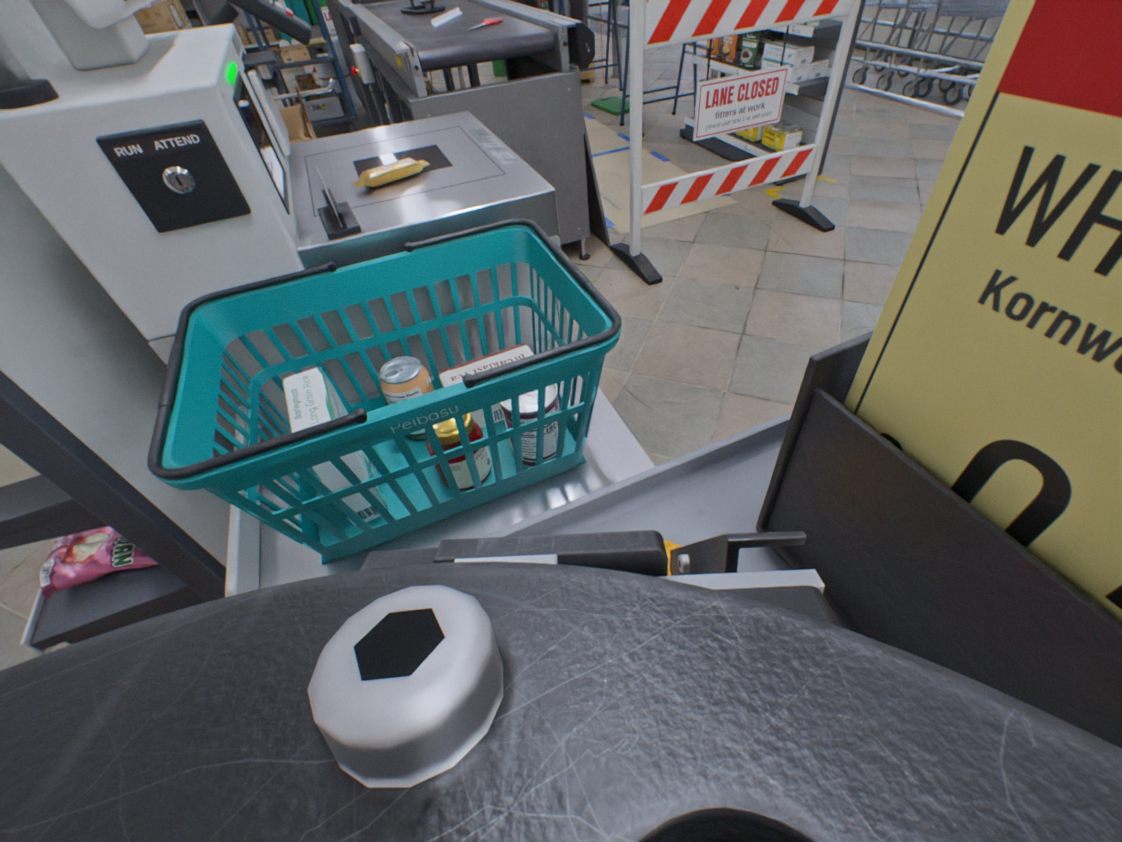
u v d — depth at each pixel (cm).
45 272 63.9
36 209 66.6
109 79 57.1
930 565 22.6
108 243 57.9
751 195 275.9
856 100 383.0
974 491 21.1
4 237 59.0
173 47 71.0
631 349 188.0
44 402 56.0
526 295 85.0
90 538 82.5
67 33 59.2
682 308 204.6
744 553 33.5
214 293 62.2
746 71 278.7
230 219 61.2
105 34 60.5
